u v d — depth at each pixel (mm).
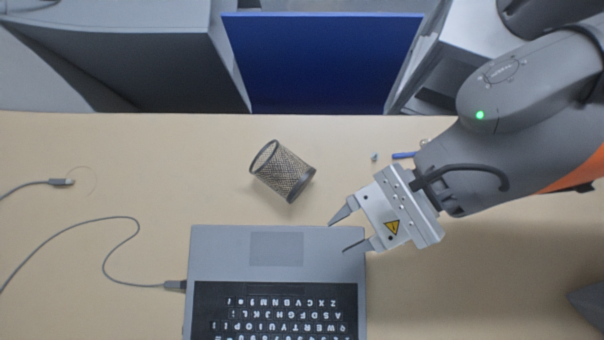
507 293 567
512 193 324
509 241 585
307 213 600
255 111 935
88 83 944
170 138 634
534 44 298
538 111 274
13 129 642
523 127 285
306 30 641
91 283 581
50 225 603
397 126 632
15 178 622
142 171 621
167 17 722
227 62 991
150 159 626
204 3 728
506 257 579
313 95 869
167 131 637
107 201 611
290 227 581
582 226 589
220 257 572
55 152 632
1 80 721
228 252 574
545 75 271
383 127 632
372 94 861
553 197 599
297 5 1517
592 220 591
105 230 600
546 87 268
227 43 1004
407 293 570
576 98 276
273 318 551
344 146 625
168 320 566
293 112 934
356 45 680
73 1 732
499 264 577
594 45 264
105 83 984
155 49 787
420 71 952
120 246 593
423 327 558
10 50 743
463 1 813
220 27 1015
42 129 641
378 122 634
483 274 574
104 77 943
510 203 598
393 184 320
